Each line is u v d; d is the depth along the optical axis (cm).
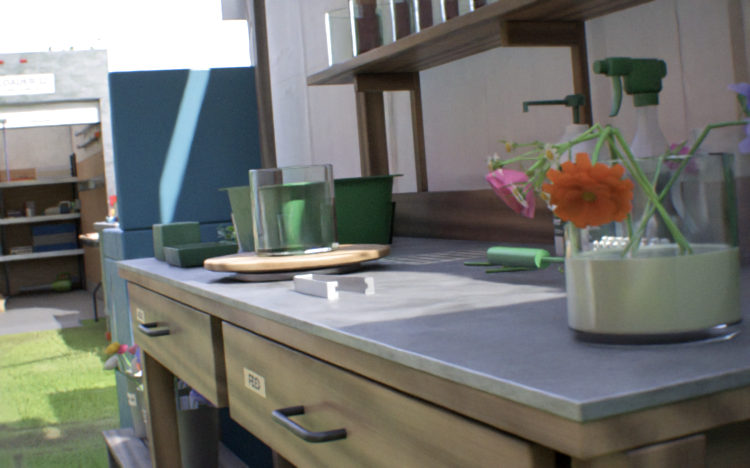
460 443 67.8
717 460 58.4
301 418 101.3
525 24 150.6
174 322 161.7
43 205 1154.7
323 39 289.6
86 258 1113.0
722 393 56.1
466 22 152.4
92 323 821.7
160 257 202.9
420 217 214.0
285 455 108.1
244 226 209.8
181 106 309.3
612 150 69.4
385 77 209.2
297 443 103.5
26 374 583.9
